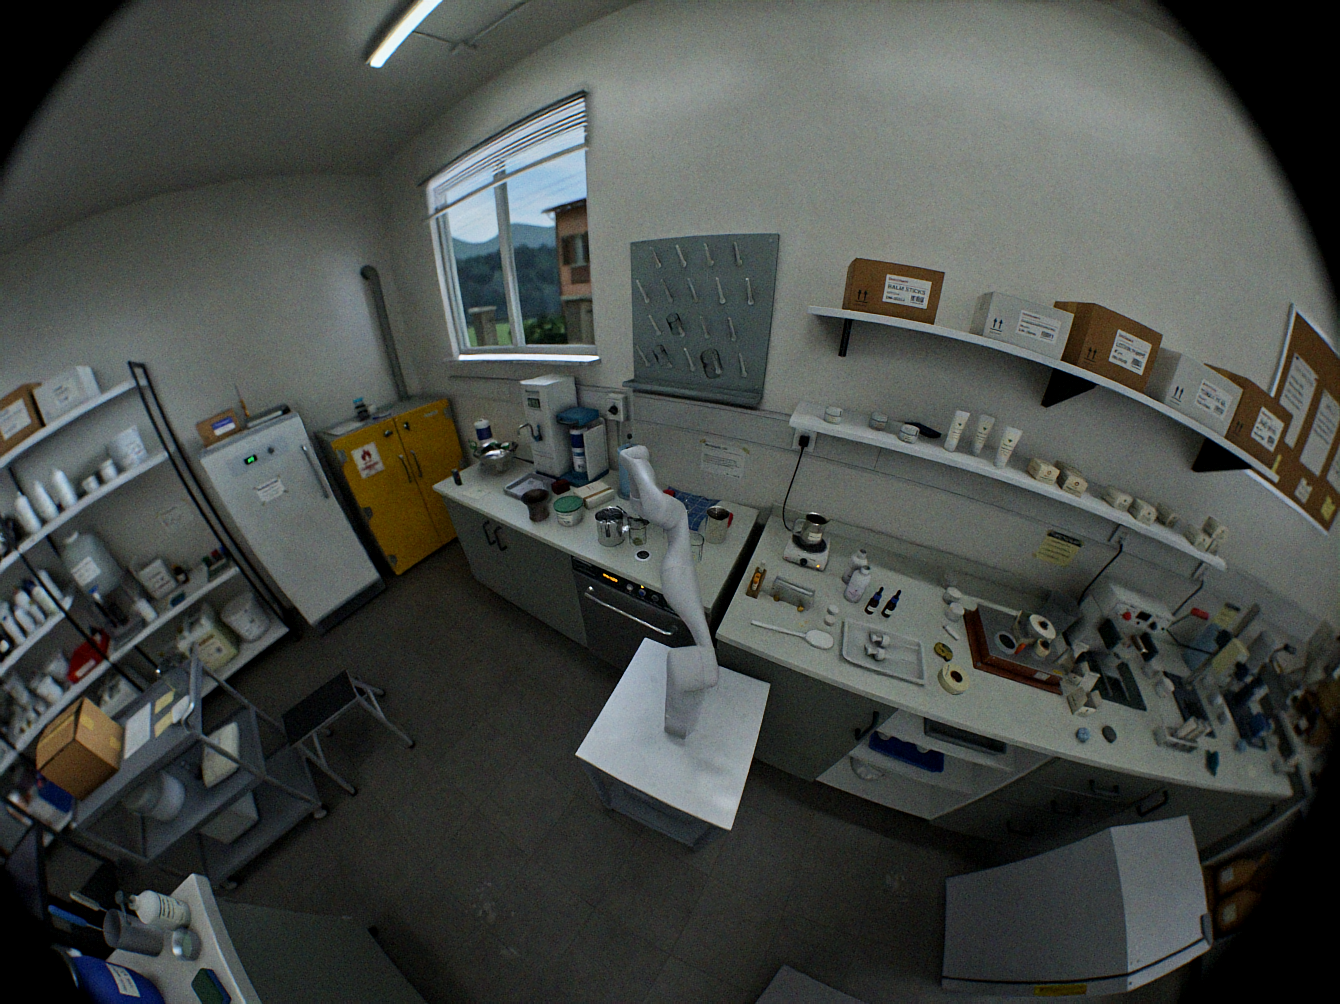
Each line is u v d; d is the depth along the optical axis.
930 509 1.099
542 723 1.534
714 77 0.695
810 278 0.952
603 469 1.766
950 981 0.419
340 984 0.323
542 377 1.601
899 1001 0.449
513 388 1.908
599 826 1.151
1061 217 0.434
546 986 0.636
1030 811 0.620
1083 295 0.499
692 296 1.169
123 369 0.737
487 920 0.809
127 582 0.930
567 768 1.356
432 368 2.345
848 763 1.205
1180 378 0.294
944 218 0.643
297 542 1.604
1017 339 0.551
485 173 1.247
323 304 1.715
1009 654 0.714
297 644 1.776
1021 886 0.451
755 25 0.527
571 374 1.690
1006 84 0.304
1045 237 0.495
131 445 0.817
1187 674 0.430
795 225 0.883
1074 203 0.386
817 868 0.950
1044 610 0.819
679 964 0.716
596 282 1.349
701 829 1.036
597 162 1.043
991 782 0.722
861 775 1.126
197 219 0.795
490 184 1.253
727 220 0.976
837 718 0.893
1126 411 0.536
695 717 0.745
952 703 0.691
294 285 1.496
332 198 1.435
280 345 1.565
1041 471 0.659
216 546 1.475
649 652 1.020
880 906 0.772
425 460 2.304
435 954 0.663
